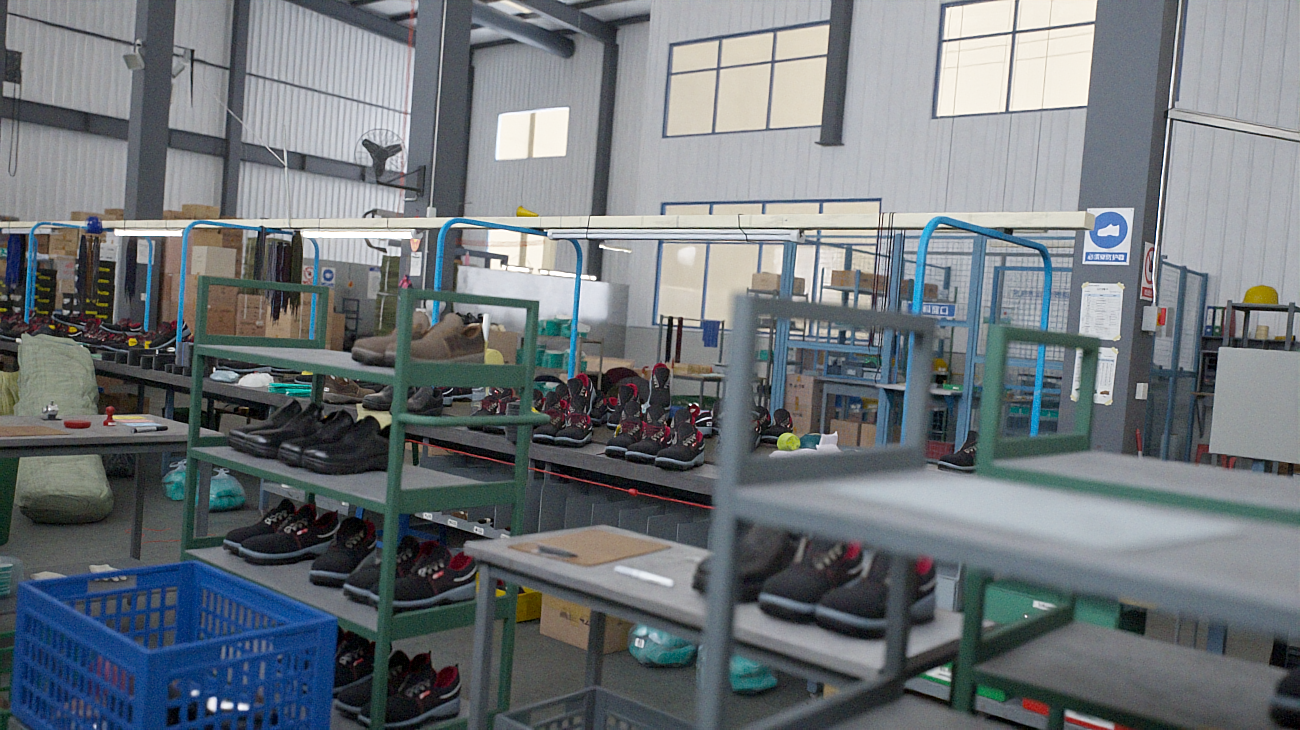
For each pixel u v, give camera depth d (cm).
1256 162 1147.2
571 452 415.3
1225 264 1164.4
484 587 230.5
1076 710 147.3
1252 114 1150.8
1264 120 1143.2
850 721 130.0
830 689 340.3
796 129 1530.3
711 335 1283.9
